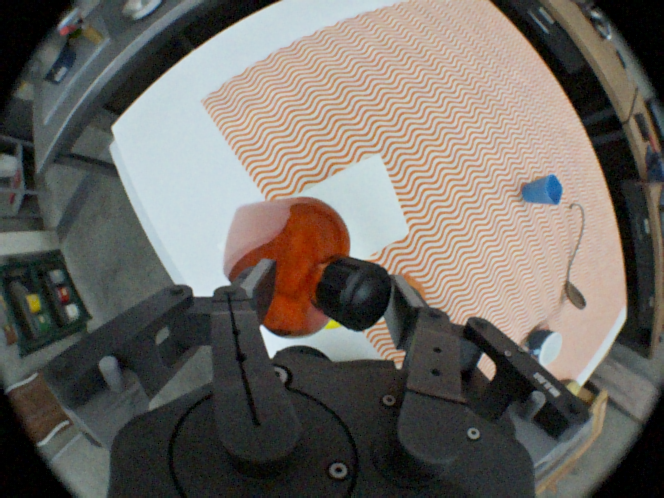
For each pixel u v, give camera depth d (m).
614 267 0.529
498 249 0.500
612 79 0.363
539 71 0.465
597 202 0.505
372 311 0.104
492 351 0.063
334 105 0.465
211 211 0.475
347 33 0.449
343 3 0.440
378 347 0.507
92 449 0.664
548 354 0.469
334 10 0.442
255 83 0.455
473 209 0.491
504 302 0.512
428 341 0.057
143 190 0.464
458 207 0.490
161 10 0.319
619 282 0.537
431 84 0.466
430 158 0.480
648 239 0.508
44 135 0.326
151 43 0.394
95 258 1.234
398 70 0.462
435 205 0.488
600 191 0.503
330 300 0.101
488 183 0.488
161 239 0.475
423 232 0.491
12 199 0.782
